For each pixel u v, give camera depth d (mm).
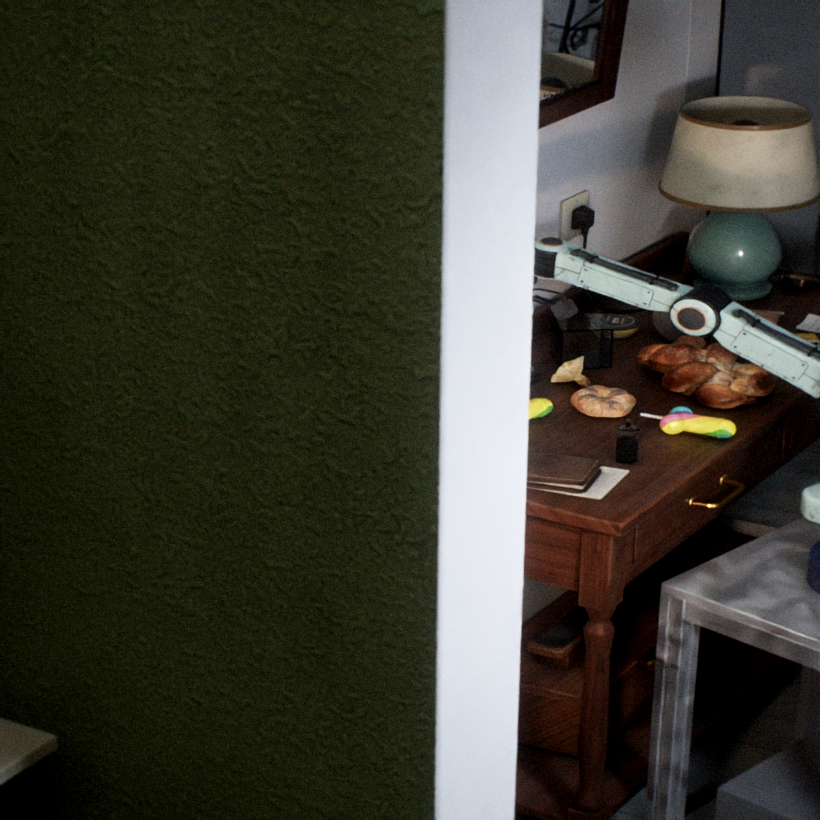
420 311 1935
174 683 2288
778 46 4998
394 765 2182
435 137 1852
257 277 2009
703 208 3681
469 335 1970
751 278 3784
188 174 1998
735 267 3766
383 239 1922
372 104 1869
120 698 2339
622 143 3779
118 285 2096
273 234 1979
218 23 1912
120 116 2009
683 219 4064
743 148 3632
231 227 1999
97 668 2337
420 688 2122
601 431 3286
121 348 2128
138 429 2161
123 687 2329
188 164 1993
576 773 3424
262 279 2007
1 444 2266
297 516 2107
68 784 2441
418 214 1893
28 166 2089
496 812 2293
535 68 1936
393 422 2002
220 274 2029
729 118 3825
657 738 3254
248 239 1996
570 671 3467
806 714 3533
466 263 1931
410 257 1916
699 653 3777
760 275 3786
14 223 2128
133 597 2264
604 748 3232
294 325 2011
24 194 2106
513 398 2072
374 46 1844
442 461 1996
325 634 2153
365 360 1988
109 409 2169
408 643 2105
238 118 1944
